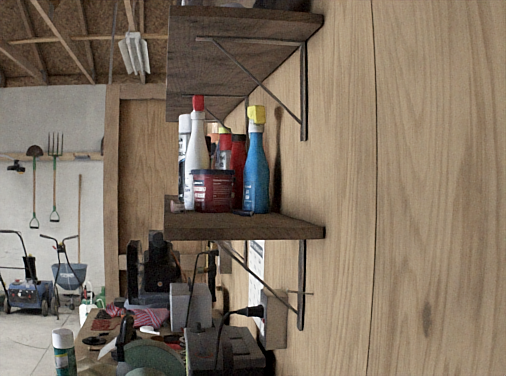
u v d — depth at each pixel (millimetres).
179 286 2036
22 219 5608
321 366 780
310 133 868
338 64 717
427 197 465
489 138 358
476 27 363
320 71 805
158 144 2988
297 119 889
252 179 1072
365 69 616
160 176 2995
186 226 770
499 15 328
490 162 358
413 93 489
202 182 1078
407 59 498
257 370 1106
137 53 3998
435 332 435
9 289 4848
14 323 4604
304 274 899
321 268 800
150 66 5673
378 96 579
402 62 511
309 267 868
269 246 1204
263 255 1272
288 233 771
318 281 815
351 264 668
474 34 368
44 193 5648
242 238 760
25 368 3451
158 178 2994
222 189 1082
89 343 1677
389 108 550
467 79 386
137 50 3879
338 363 701
